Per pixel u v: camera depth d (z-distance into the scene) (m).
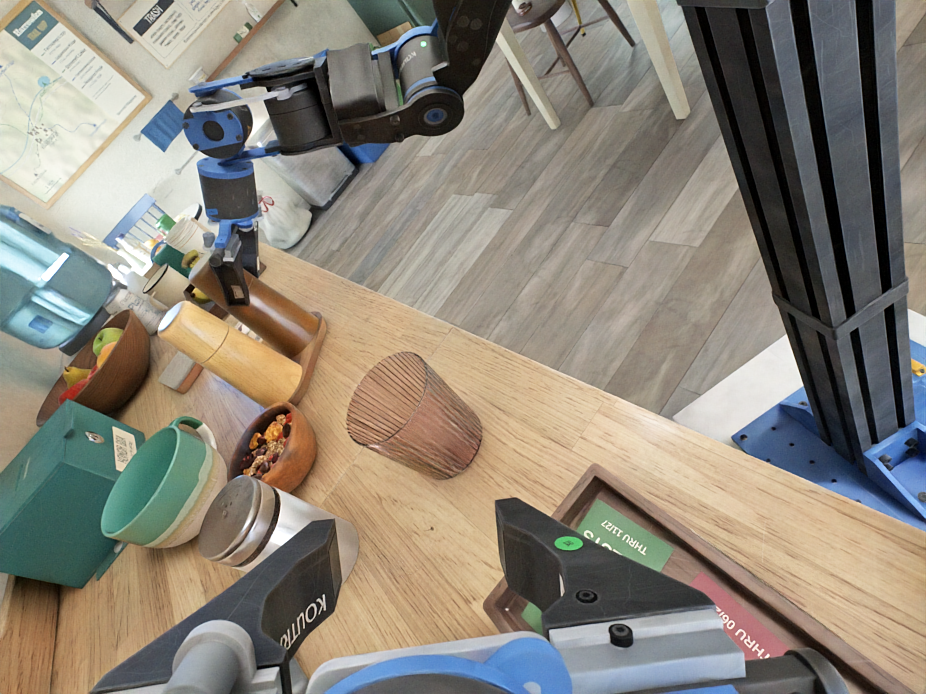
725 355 1.279
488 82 3.231
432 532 0.391
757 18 0.244
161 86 3.273
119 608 0.608
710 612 0.120
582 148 2.178
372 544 0.421
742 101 0.296
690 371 1.313
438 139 3.204
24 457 0.758
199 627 0.113
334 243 3.285
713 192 1.599
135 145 3.281
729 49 0.275
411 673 0.088
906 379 0.479
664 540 0.283
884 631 0.219
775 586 0.247
